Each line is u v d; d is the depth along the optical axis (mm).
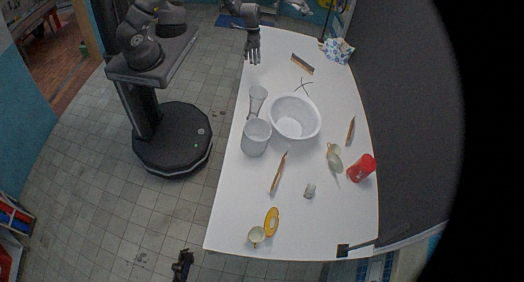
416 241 338
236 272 1195
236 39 2729
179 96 2119
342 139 941
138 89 1202
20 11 2313
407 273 374
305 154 903
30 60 2900
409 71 584
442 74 347
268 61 1287
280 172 797
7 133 1264
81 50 2594
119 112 2020
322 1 2704
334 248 639
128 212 1454
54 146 1788
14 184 1365
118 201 1502
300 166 869
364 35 1029
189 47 1007
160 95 2134
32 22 2424
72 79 2385
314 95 1116
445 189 288
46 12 2657
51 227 1306
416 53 511
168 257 1265
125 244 1305
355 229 670
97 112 2030
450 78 300
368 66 1005
